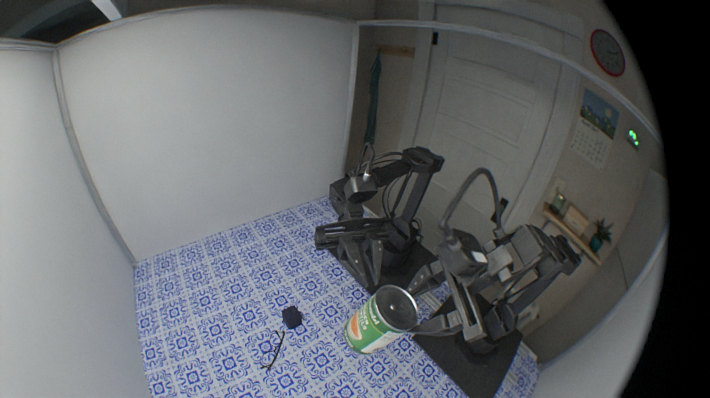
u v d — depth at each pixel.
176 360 0.512
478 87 0.869
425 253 0.839
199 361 0.523
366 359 0.548
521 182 0.814
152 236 0.791
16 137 0.170
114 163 0.568
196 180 0.783
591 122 0.318
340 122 0.998
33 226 0.223
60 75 0.304
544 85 0.505
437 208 1.416
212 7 0.451
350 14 1.129
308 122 0.908
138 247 0.775
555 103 0.480
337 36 0.726
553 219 0.583
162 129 0.613
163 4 0.647
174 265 0.807
